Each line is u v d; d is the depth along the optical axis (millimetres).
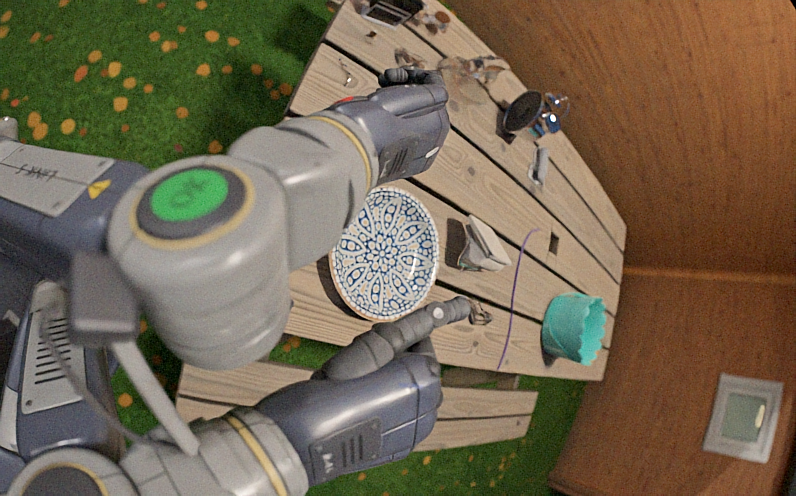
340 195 146
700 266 2358
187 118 937
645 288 2908
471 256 547
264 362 706
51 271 106
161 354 920
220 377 644
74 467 74
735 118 1105
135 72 807
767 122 939
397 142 190
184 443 102
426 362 177
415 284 532
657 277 2839
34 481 58
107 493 73
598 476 2321
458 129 604
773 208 1291
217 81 980
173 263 80
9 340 416
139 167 112
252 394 685
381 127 179
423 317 196
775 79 720
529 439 2283
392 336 184
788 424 1089
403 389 164
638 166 1954
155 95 862
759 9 531
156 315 91
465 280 622
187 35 890
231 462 108
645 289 2903
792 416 1085
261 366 698
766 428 1266
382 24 492
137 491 88
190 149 954
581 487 2320
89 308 69
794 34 450
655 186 2000
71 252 88
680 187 1837
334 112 163
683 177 1747
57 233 85
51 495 58
